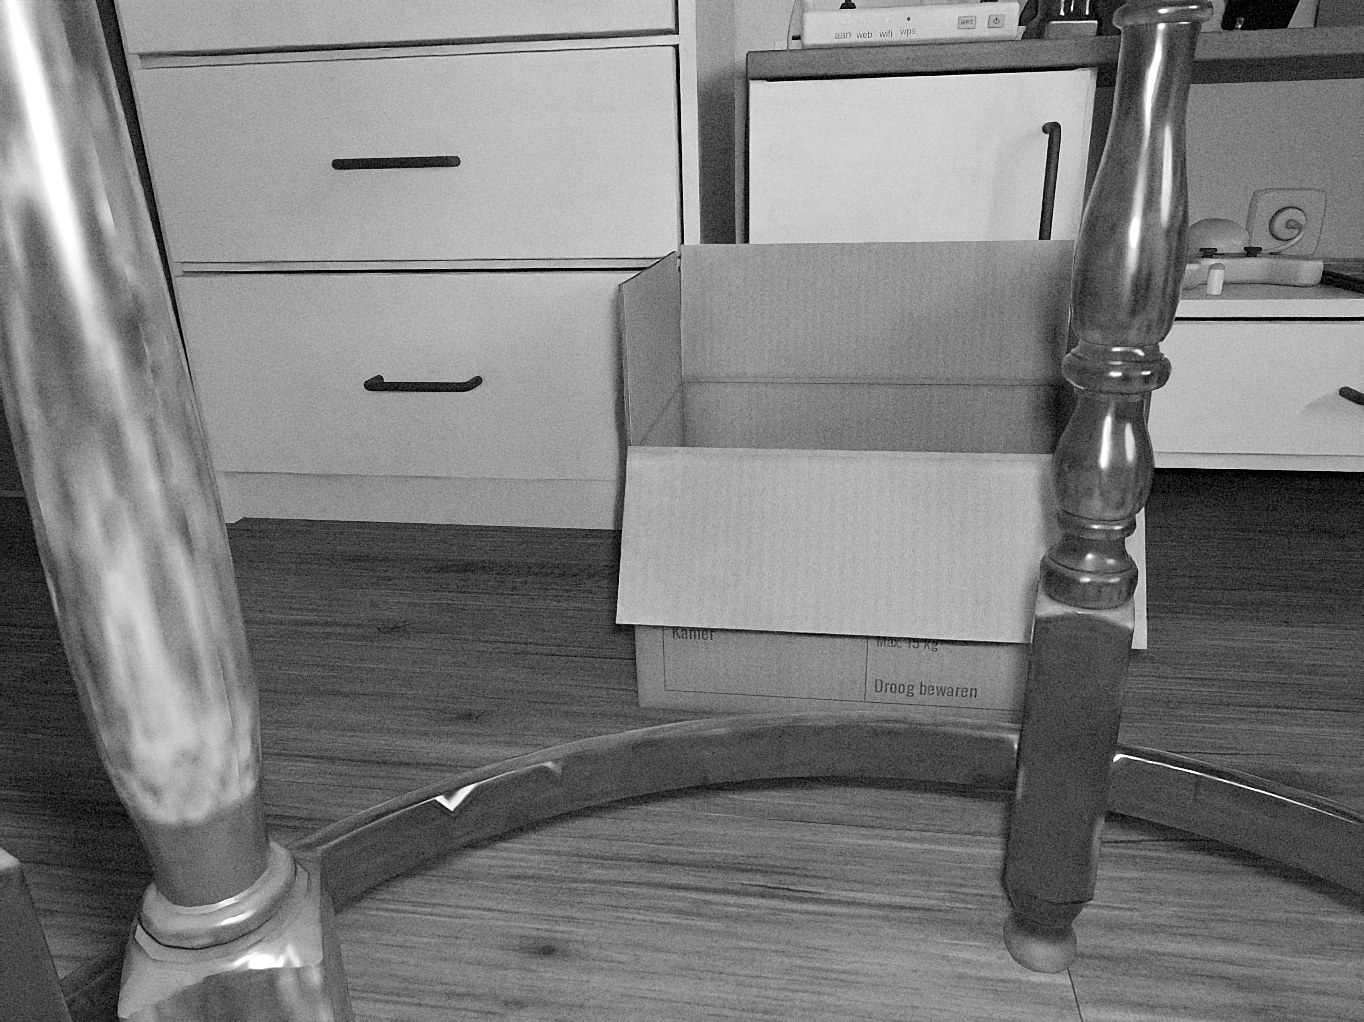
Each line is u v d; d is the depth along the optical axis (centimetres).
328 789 64.8
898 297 83.8
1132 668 77.1
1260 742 67.2
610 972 49.7
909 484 62.9
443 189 94.1
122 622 17.8
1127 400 38.6
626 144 90.1
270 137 94.9
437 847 44.3
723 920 52.9
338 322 100.6
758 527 63.9
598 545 104.3
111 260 16.3
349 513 113.0
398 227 96.1
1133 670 76.8
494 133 91.5
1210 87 113.5
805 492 63.8
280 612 90.6
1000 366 83.5
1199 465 92.4
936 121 83.6
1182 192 35.9
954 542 61.9
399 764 67.3
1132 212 35.9
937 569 61.8
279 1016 21.2
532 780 45.9
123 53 112.2
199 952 20.6
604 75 88.2
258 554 104.3
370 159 90.6
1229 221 105.1
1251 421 88.3
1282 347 85.7
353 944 51.9
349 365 102.1
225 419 106.6
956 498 62.4
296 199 96.7
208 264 102.7
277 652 83.2
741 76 120.8
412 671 79.5
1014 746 47.2
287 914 21.6
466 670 79.5
